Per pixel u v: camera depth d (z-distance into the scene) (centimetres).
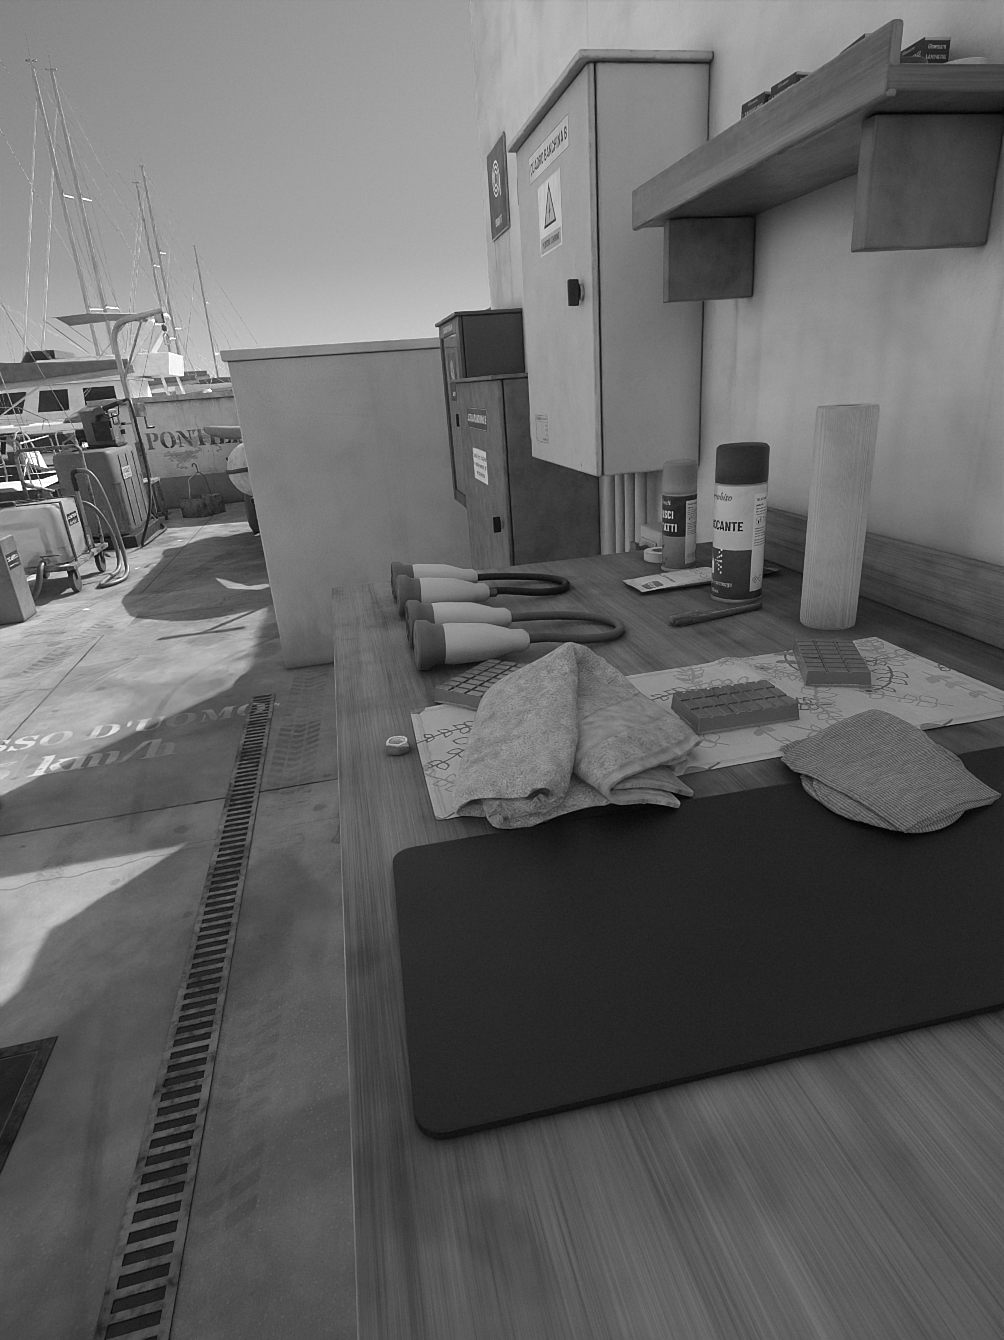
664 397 131.8
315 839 204.7
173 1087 133.2
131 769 252.0
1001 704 64.6
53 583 536.4
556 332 144.5
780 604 95.6
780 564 113.2
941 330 80.2
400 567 107.0
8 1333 99.4
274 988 154.2
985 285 74.2
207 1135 124.3
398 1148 30.7
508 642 81.7
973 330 76.3
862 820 48.5
